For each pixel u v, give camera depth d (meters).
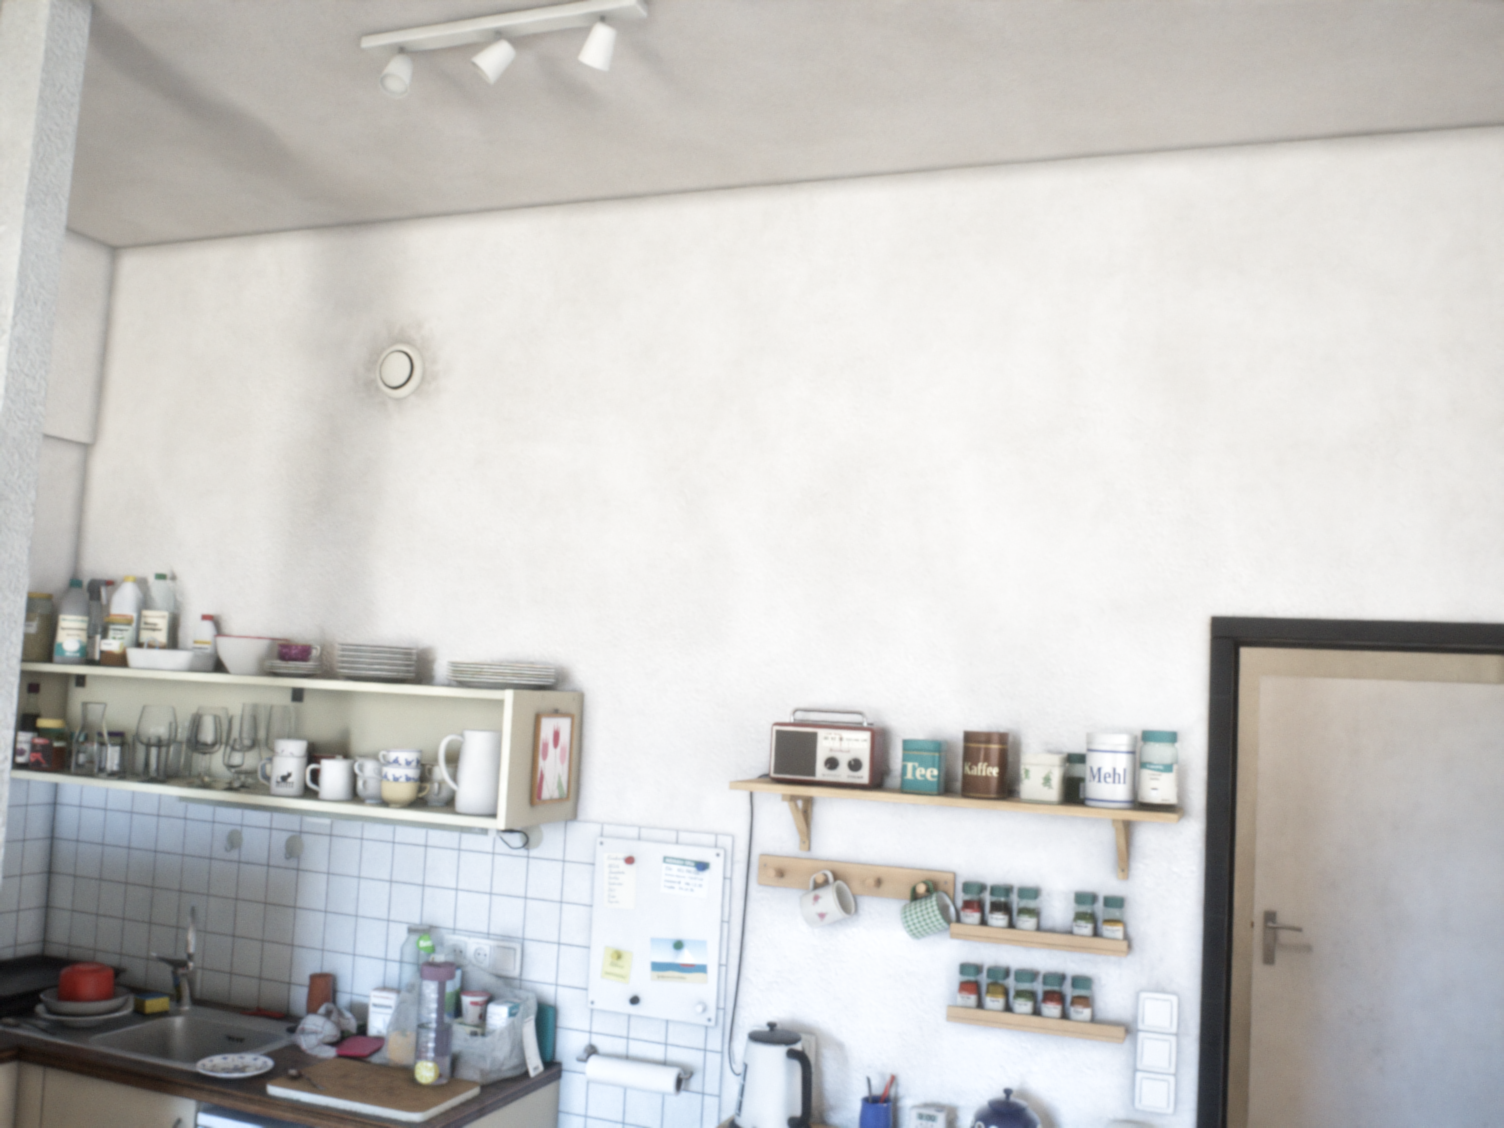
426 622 3.554
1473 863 4.899
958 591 3.062
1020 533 3.026
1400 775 5.026
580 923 3.298
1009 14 2.434
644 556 3.349
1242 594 2.845
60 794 3.937
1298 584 2.807
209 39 2.676
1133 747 2.753
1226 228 2.934
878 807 3.075
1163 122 2.849
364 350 3.718
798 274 3.282
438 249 3.666
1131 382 2.973
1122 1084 2.826
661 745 3.280
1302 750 5.169
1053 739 2.953
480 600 3.502
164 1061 3.064
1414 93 2.639
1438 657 5.276
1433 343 2.761
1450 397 2.739
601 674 3.357
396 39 2.605
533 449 3.493
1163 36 2.480
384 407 3.674
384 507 3.639
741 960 3.152
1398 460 2.763
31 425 2.433
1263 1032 5.114
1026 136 2.962
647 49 2.645
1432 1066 4.878
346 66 2.777
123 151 3.293
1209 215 2.950
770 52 2.633
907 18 2.470
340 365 3.742
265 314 3.857
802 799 3.065
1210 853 2.802
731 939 3.166
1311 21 2.389
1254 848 5.444
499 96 2.893
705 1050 3.153
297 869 3.612
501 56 2.527
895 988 3.018
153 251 4.039
